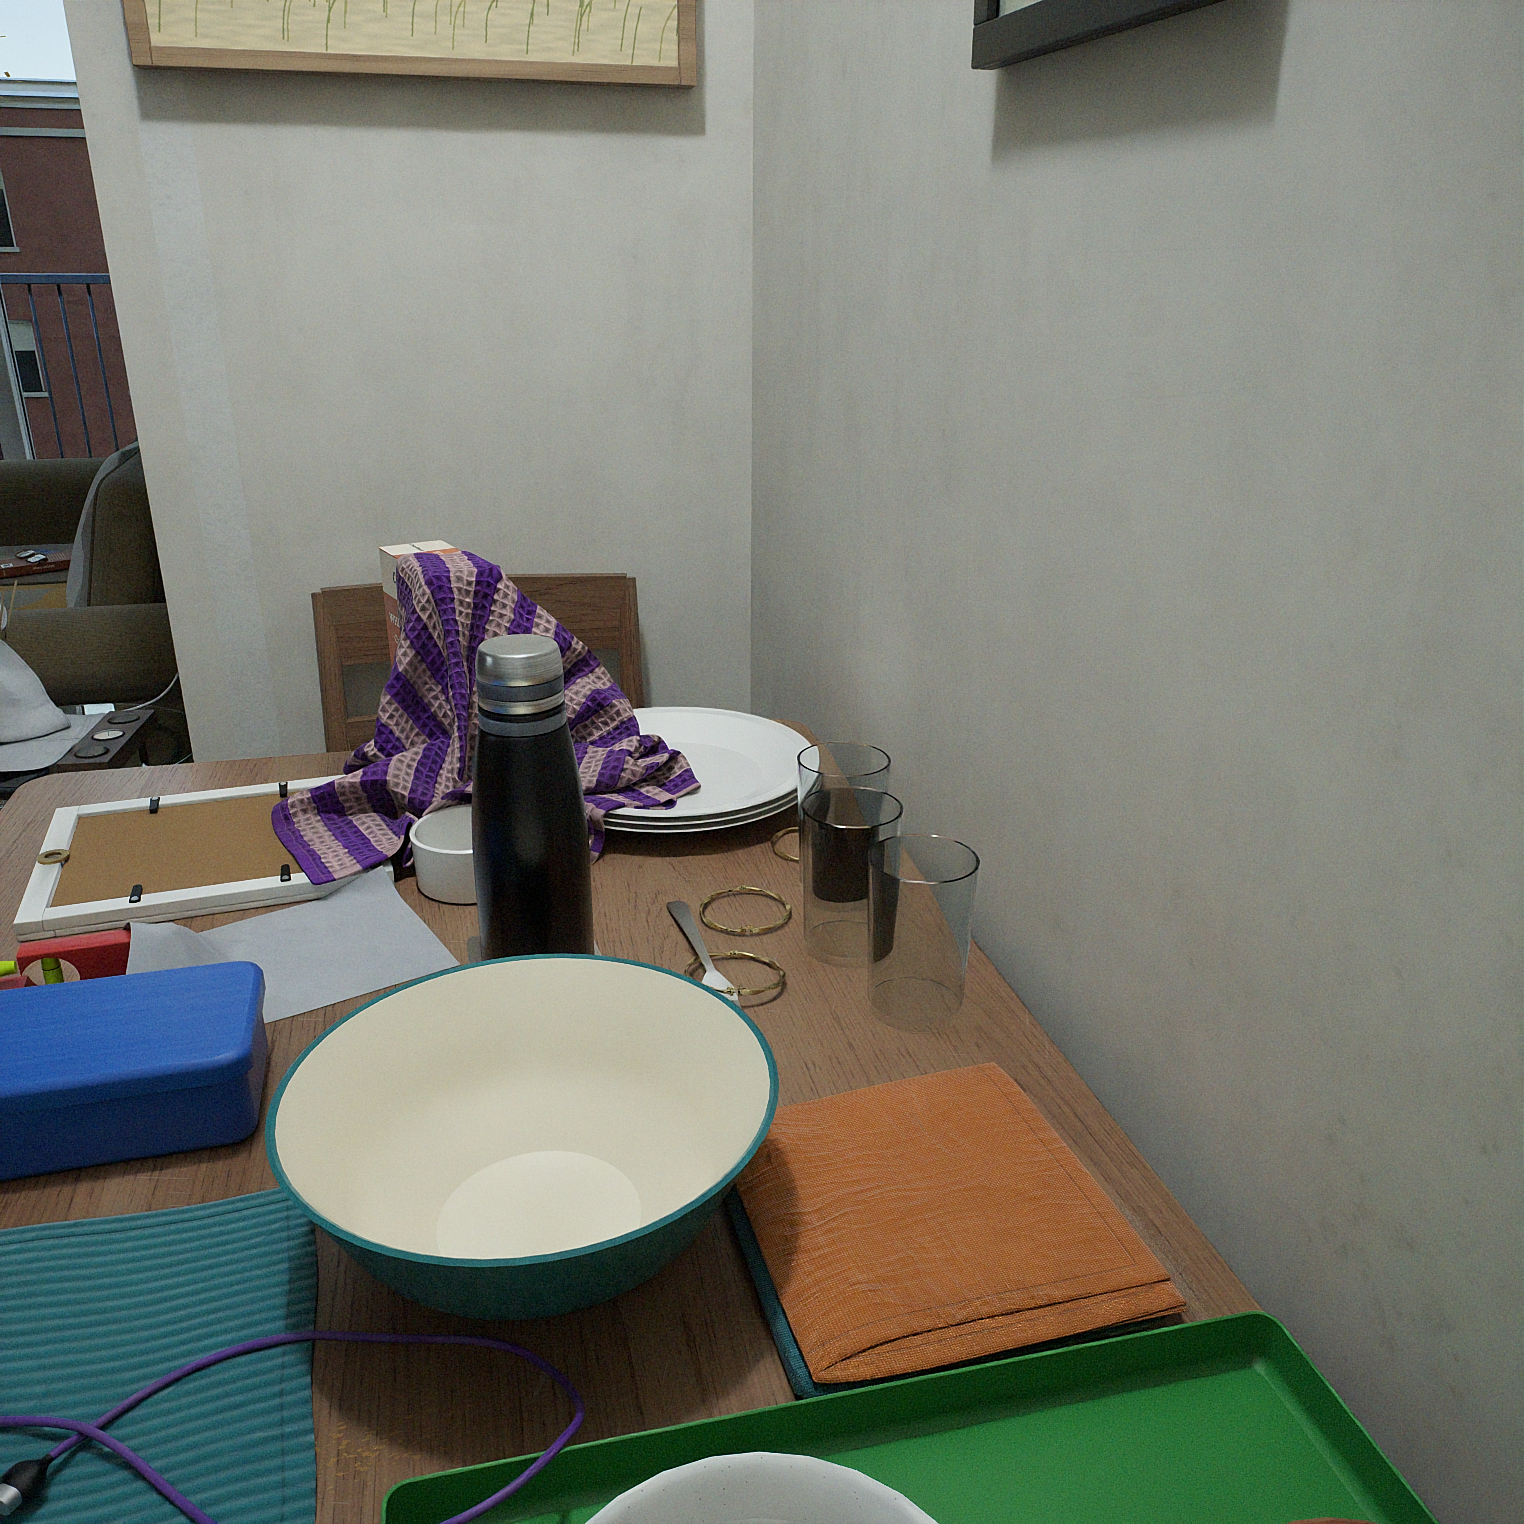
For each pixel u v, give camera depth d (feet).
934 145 3.060
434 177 4.514
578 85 4.514
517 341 4.779
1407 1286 1.768
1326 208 1.748
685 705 5.479
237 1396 1.808
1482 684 1.549
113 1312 1.952
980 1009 2.759
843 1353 1.831
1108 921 2.528
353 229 4.514
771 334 4.687
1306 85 1.767
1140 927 2.406
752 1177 2.174
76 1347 1.889
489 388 4.817
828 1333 1.866
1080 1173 2.187
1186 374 2.108
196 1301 1.969
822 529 4.250
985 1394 1.782
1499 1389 1.617
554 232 4.671
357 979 2.846
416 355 4.714
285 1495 1.666
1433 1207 1.705
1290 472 1.869
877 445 3.641
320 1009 2.737
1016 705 2.867
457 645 3.554
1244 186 1.919
